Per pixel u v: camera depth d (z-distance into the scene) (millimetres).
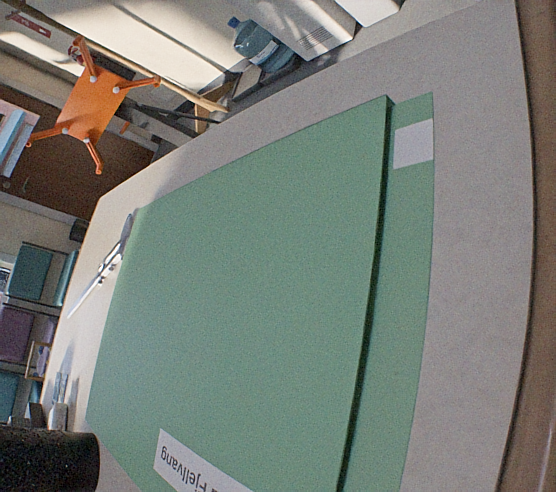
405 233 127
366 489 102
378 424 109
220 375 166
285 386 134
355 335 119
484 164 112
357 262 129
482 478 81
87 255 541
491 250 102
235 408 150
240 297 174
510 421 82
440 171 125
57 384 457
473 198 112
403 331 115
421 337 110
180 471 163
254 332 158
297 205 166
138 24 1976
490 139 113
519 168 102
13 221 2480
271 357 145
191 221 247
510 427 83
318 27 1472
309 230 154
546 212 92
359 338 117
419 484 92
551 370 79
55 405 371
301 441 119
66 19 1959
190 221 249
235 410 150
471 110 122
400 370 111
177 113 1354
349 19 1492
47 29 2066
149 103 2964
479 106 120
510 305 93
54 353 536
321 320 132
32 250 2478
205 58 2262
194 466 157
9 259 2445
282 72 1854
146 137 3248
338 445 108
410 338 112
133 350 253
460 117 125
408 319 115
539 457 73
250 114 260
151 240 297
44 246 2648
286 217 169
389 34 1338
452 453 89
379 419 109
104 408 266
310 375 127
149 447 194
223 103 2425
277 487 118
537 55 106
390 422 106
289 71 1835
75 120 1097
